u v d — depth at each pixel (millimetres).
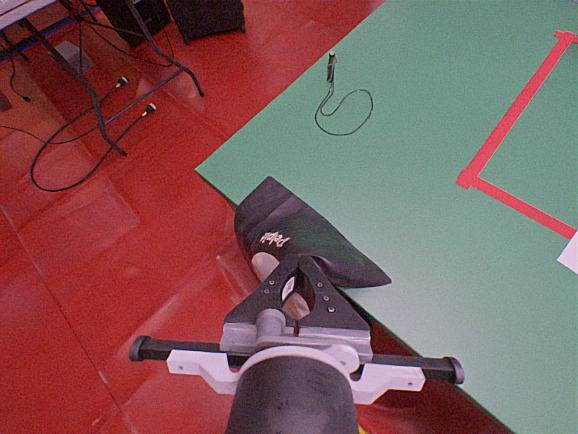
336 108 401
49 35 1896
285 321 135
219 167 371
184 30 1643
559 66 405
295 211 325
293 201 335
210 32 1686
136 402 896
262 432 77
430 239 305
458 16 474
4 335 1023
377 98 404
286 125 395
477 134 363
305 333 129
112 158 1363
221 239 1127
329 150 370
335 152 367
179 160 1325
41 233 1204
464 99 391
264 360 101
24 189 1319
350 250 254
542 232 299
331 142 375
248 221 327
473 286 280
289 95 421
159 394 901
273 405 83
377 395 115
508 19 461
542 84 392
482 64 419
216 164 374
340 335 129
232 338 126
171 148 1362
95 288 1076
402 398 847
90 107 1540
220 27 1672
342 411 87
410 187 336
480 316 268
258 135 391
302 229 270
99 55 1749
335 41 1631
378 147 366
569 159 336
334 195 339
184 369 121
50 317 1039
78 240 1175
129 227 1184
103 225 1198
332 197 338
